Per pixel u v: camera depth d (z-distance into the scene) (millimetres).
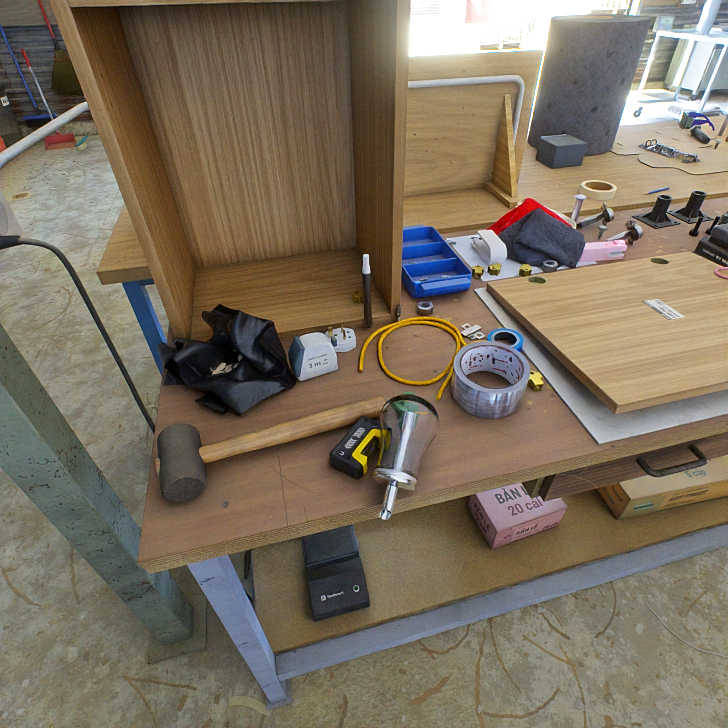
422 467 610
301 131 872
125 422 1741
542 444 638
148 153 732
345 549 1024
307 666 970
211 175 881
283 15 754
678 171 1534
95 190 3608
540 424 665
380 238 829
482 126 1314
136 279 1094
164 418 682
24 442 643
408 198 1379
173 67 760
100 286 2500
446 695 1077
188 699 1076
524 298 866
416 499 585
